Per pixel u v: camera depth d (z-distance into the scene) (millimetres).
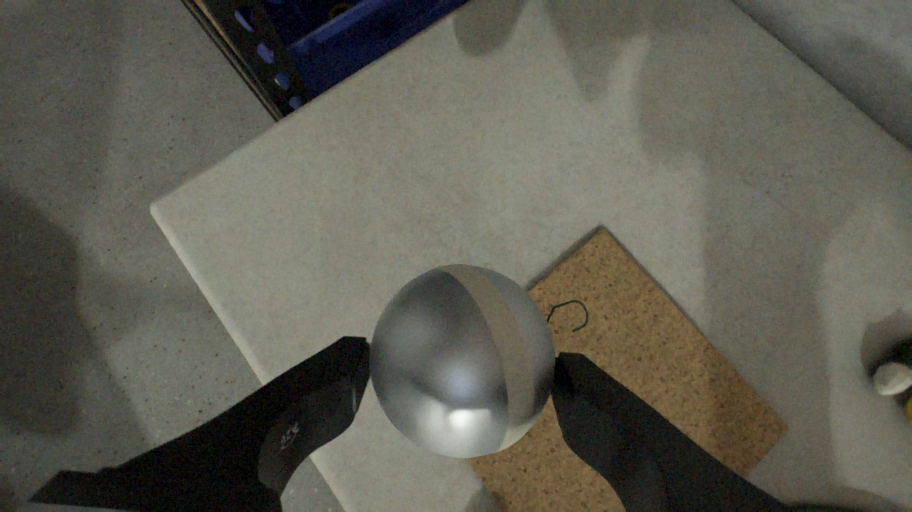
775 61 363
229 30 308
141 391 953
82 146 1118
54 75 1176
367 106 337
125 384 956
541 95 346
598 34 365
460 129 334
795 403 283
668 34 367
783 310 301
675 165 331
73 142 1120
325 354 122
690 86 353
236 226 306
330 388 109
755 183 329
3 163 1097
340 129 331
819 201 326
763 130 343
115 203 1076
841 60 365
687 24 371
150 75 1186
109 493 66
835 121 348
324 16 630
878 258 315
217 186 314
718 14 375
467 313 111
